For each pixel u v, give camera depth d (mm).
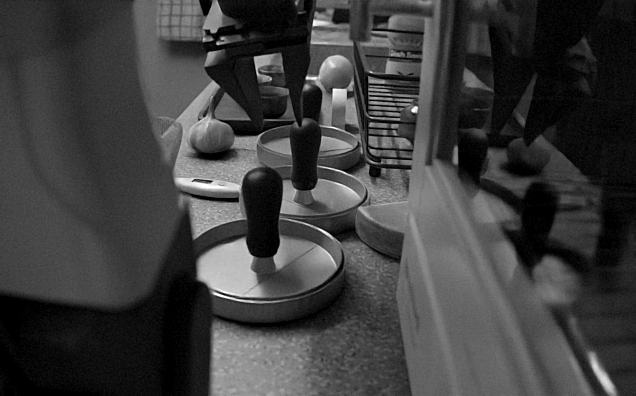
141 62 2693
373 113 857
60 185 121
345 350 345
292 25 374
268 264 408
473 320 183
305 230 458
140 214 144
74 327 152
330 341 353
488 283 181
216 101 842
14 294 152
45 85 106
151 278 148
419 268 292
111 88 131
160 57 2683
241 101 425
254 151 675
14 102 106
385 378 321
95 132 123
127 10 137
